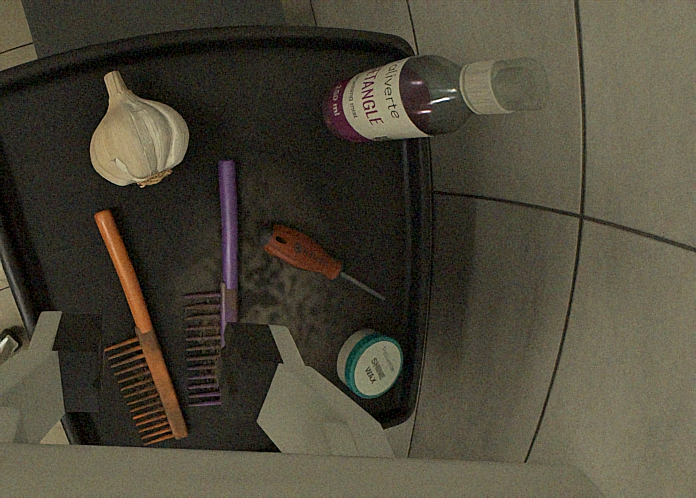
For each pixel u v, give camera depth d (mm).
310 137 230
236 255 267
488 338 341
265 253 278
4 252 239
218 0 210
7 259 242
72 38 223
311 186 251
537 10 106
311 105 216
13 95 195
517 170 220
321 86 207
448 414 446
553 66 126
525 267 260
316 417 74
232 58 195
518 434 329
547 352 265
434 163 317
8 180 228
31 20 208
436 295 405
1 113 202
